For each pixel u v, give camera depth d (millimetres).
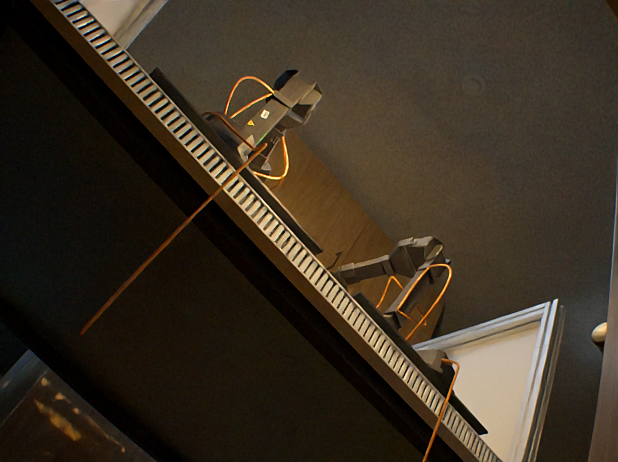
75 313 1233
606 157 2198
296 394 1120
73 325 1272
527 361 1507
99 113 776
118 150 859
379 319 999
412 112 2380
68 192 968
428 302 2839
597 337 714
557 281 2680
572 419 3258
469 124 2326
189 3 2360
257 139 1135
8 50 796
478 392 1543
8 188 1026
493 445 1348
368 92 2387
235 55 2471
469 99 2253
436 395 1011
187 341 1135
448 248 2783
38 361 2020
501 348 1627
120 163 876
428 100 2319
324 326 934
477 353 1686
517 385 1460
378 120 2461
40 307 1280
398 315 1282
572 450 3440
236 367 1132
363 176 2681
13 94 856
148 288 1066
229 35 2411
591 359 2914
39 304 1273
